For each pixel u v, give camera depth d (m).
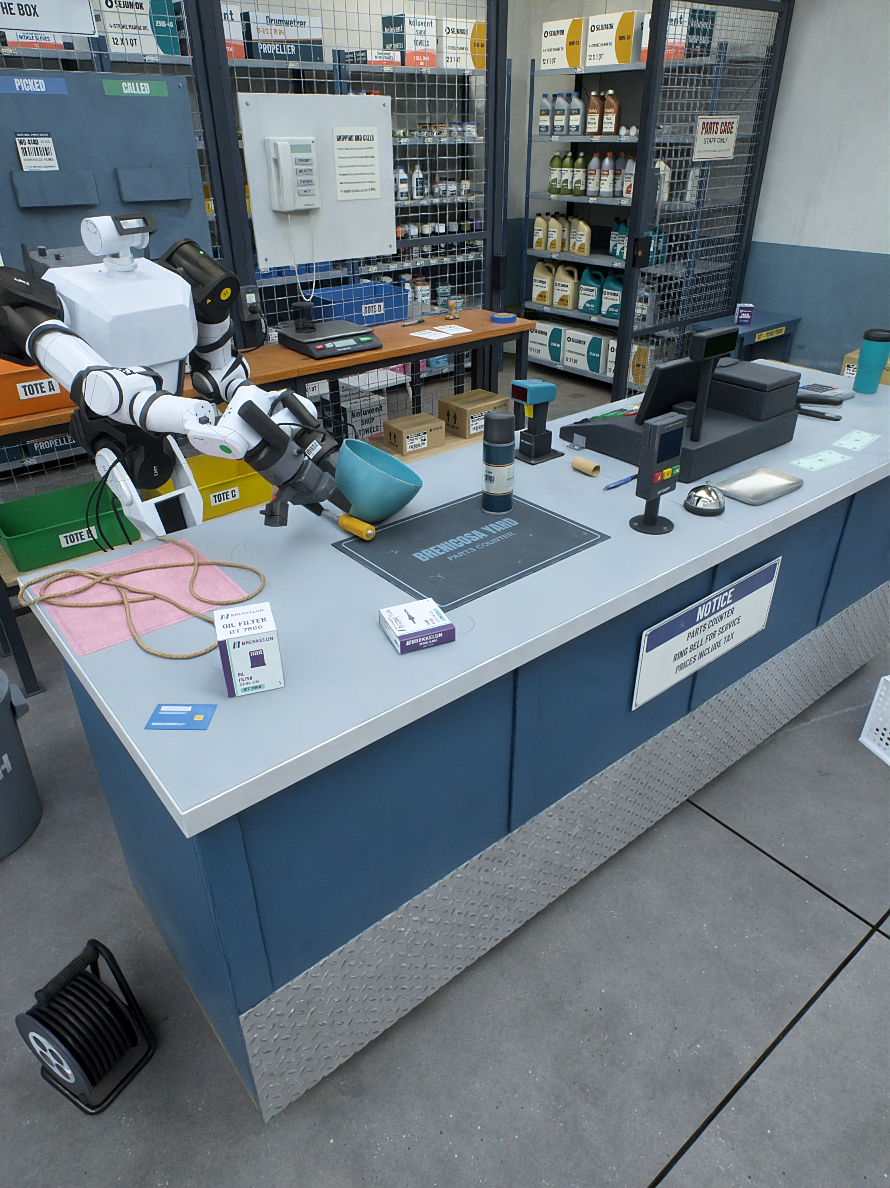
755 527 1.595
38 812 2.133
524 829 1.578
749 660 1.974
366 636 1.260
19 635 2.527
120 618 1.310
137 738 1.054
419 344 3.043
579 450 1.978
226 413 1.372
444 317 3.468
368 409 3.706
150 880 1.549
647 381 5.253
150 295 1.603
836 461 1.896
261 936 1.188
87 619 1.309
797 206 4.562
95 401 1.420
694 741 1.945
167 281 1.634
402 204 4.966
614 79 5.198
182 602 1.353
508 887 1.632
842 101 4.215
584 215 5.729
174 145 2.605
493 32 3.180
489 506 1.642
